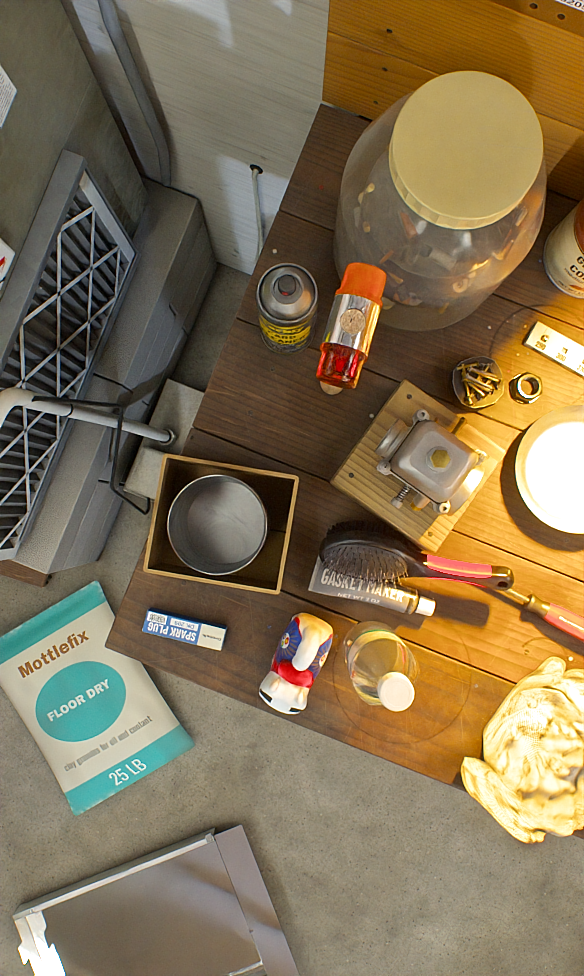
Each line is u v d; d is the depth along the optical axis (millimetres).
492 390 883
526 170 635
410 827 1845
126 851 1844
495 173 635
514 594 900
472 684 912
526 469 908
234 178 1335
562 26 662
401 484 843
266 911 1785
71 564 1613
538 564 931
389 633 822
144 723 1780
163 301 1525
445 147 635
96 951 1836
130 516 1868
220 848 1790
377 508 842
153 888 1841
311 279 774
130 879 1841
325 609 915
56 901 1787
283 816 1846
